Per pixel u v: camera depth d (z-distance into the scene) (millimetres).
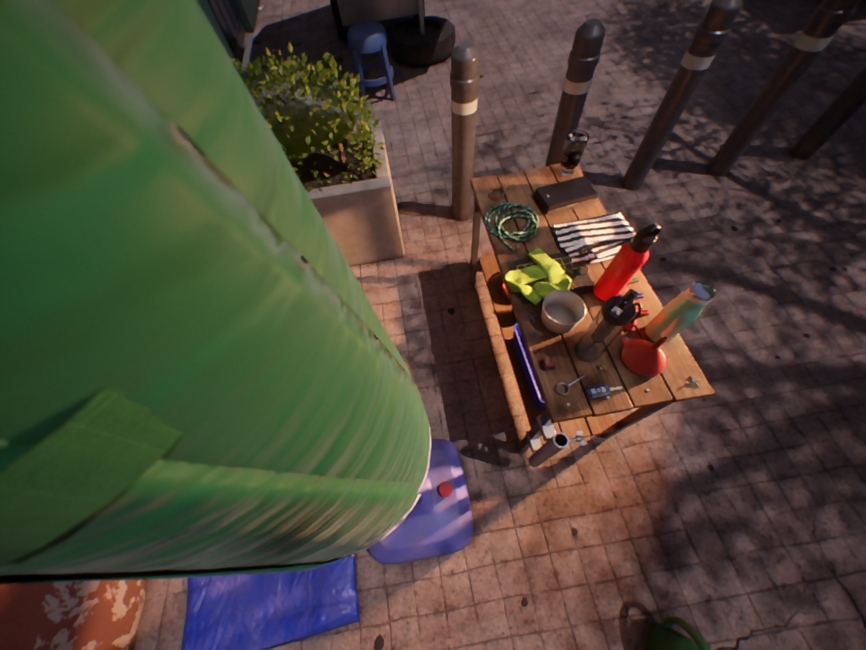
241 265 101
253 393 120
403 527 1296
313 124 1533
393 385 252
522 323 1076
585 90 1631
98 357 77
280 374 128
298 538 214
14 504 78
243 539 170
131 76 72
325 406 162
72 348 73
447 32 3111
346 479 210
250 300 107
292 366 133
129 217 73
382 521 319
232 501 138
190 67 87
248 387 117
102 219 69
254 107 124
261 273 109
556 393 961
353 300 194
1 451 73
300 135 1553
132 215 73
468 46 1428
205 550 159
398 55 3178
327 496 200
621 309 798
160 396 93
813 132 2155
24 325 65
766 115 1919
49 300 66
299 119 1509
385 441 250
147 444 95
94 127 65
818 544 1290
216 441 116
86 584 1154
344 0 3003
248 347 111
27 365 68
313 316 140
